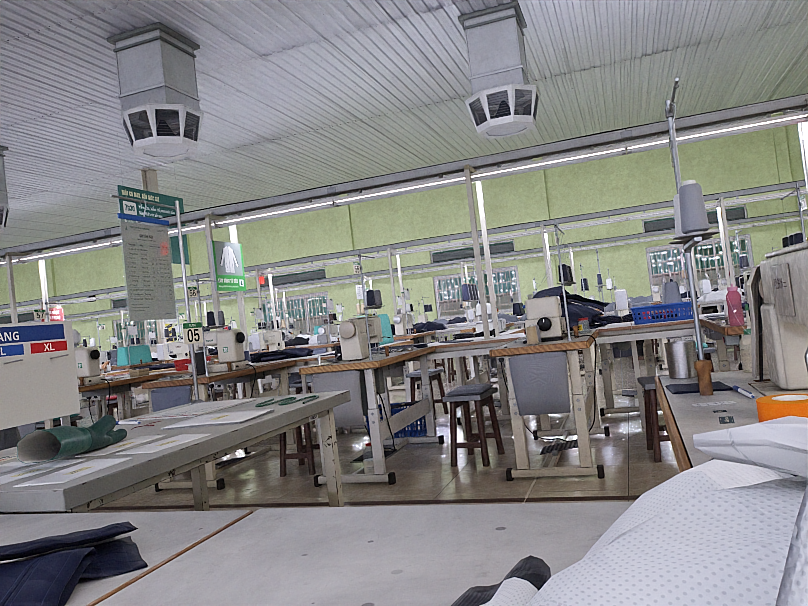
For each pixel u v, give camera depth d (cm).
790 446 23.0
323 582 59.6
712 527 23.2
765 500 23.8
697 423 109.6
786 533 21.2
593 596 22.5
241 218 602.1
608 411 537.6
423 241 1050.0
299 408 173.2
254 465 502.8
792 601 14.1
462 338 579.8
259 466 496.7
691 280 159.5
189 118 833.3
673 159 160.9
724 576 20.2
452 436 424.9
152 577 66.1
